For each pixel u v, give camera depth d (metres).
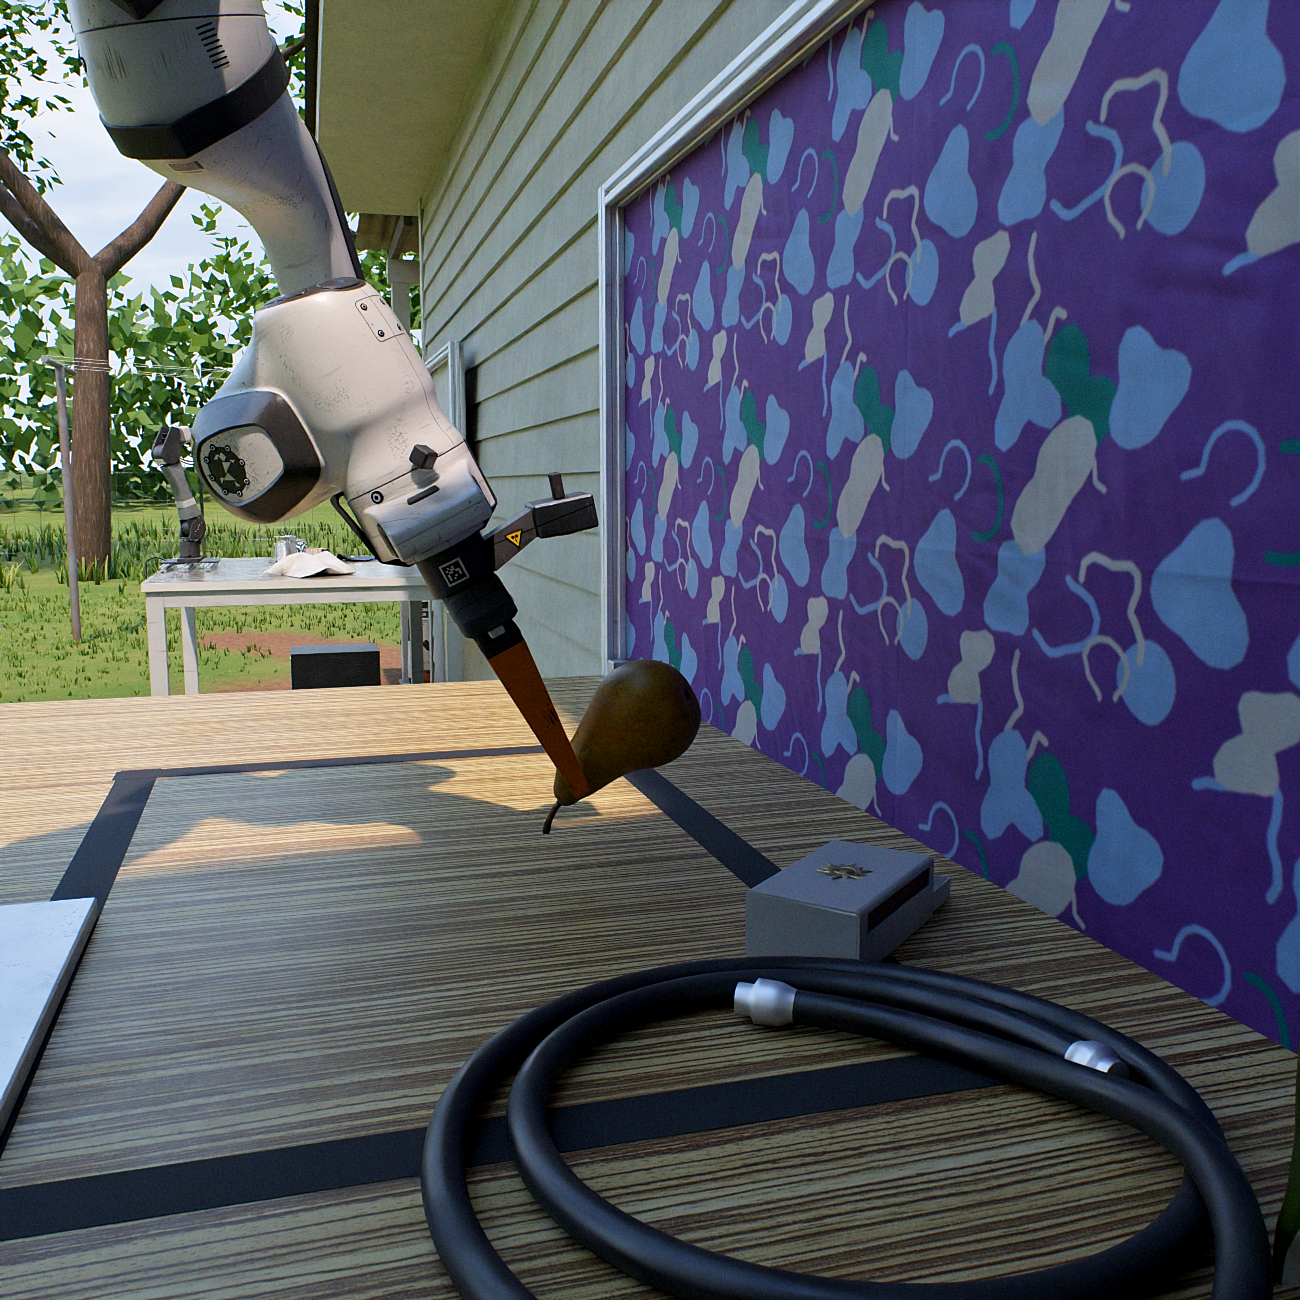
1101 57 0.682
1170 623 0.647
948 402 0.853
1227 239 0.597
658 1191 0.464
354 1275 0.415
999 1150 0.492
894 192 0.916
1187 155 0.621
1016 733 0.789
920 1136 0.503
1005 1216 0.448
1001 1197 0.460
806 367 1.082
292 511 0.809
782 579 1.153
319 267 0.837
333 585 3.695
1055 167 0.726
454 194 4.109
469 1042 0.588
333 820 0.979
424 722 1.384
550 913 0.766
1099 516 0.700
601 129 2.125
